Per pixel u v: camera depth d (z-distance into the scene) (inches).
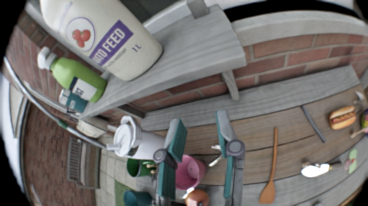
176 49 5.33
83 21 2.47
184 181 12.61
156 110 22.98
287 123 11.39
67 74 5.37
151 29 11.38
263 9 6.98
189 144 16.71
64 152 59.70
